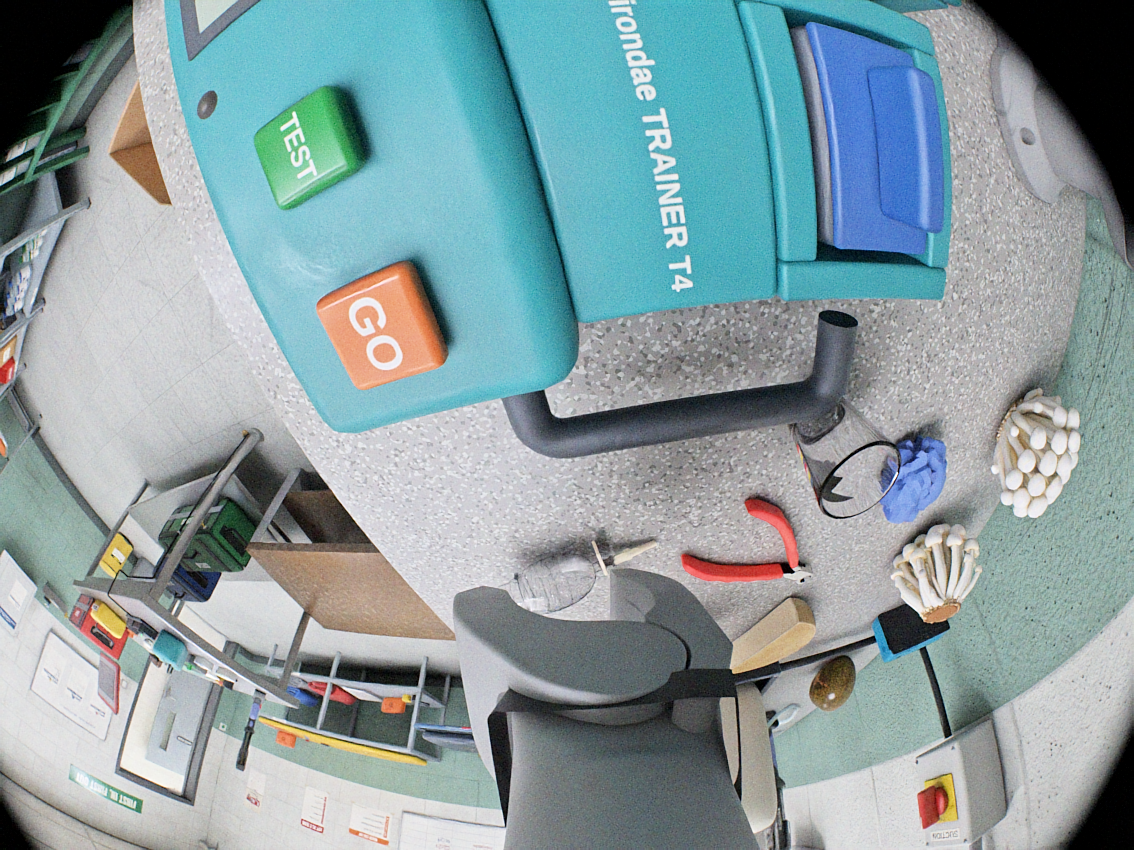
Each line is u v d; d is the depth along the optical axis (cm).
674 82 5.7
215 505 124.3
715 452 21.3
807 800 72.2
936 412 17.8
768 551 27.6
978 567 20.5
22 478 110.3
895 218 5.9
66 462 153.8
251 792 234.5
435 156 6.4
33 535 118.6
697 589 31.2
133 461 149.9
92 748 113.3
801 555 28.1
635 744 8.4
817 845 58.0
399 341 8.7
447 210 7.3
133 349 102.4
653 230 8.4
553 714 9.9
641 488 23.4
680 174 7.4
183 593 152.5
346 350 8.8
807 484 22.7
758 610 34.3
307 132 5.0
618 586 18.3
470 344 9.7
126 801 118.0
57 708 93.2
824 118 5.5
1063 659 10.7
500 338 9.6
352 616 143.2
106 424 129.9
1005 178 6.1
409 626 144.0
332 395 10.7
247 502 128.9
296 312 8.8
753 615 35.0
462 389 10.7
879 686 49.8
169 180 9.5
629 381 18.6
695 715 8.5
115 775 123.2
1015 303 11.0
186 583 146.5
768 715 67.9
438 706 286.8
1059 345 10.9
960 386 16.1
